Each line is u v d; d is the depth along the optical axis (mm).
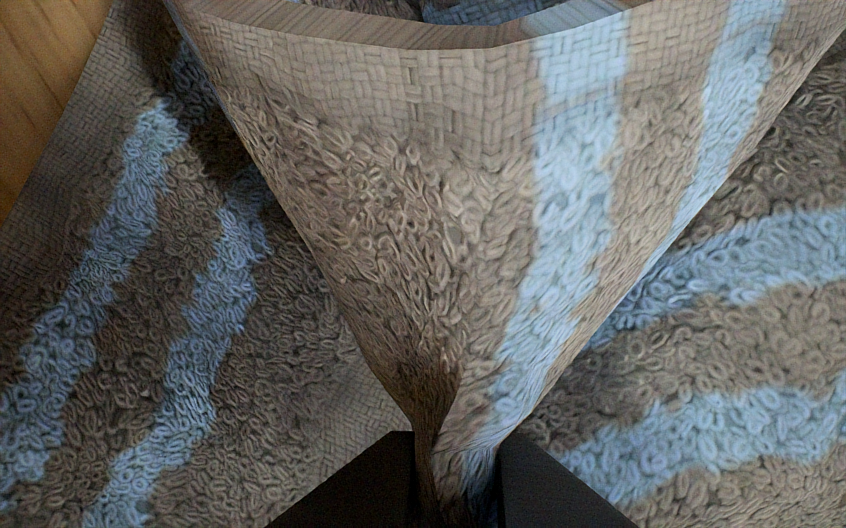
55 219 176
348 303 128
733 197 139
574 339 116
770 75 111
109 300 172
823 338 133
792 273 133
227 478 171
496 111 98
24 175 206
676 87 104
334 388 187
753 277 133
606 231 108
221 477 170
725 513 134
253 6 109
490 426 115
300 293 190
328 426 183
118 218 182
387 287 119
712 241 137
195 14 111
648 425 133
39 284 168
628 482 132
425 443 116
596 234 107
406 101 102
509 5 149
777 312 132
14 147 204
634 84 101
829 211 134
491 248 104
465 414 114
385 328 124
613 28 98
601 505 114
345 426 185
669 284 137
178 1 112
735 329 132
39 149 203
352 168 111
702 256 136
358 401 188
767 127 118
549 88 98
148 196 187
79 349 166
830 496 136
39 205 177
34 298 167
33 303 166
